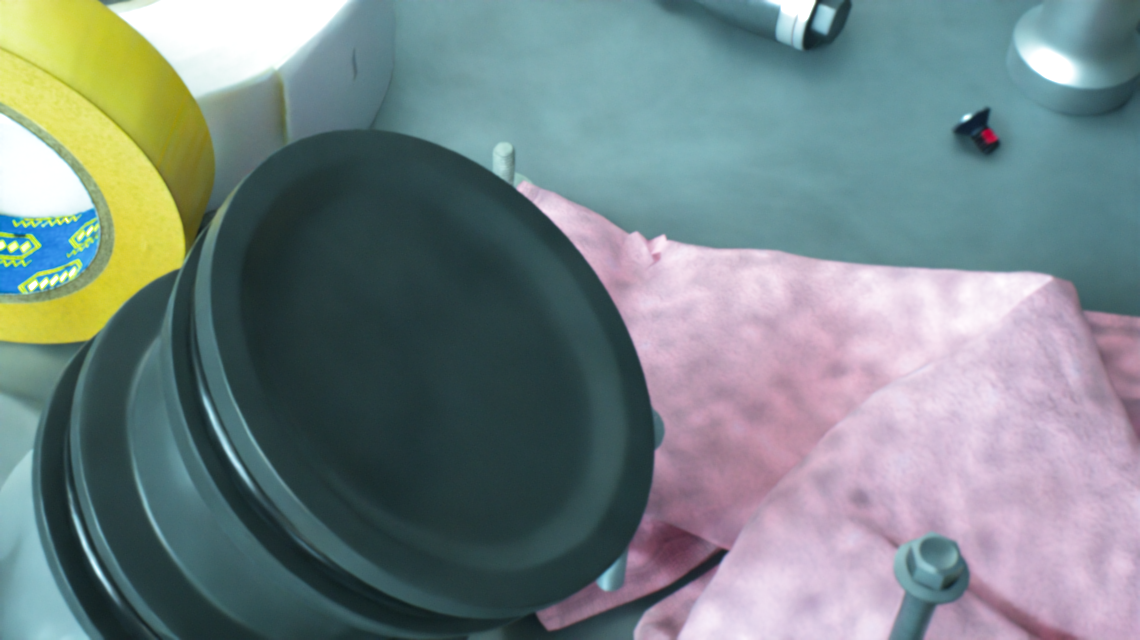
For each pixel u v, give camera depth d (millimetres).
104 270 437
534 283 349
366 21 485
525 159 506
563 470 328
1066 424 392
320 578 304
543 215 355
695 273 459
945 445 390
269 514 300
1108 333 453
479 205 349
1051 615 379
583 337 346
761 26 521
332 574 301
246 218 315
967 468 390
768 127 510
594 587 407
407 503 306
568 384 340
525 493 320
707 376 430
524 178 493
